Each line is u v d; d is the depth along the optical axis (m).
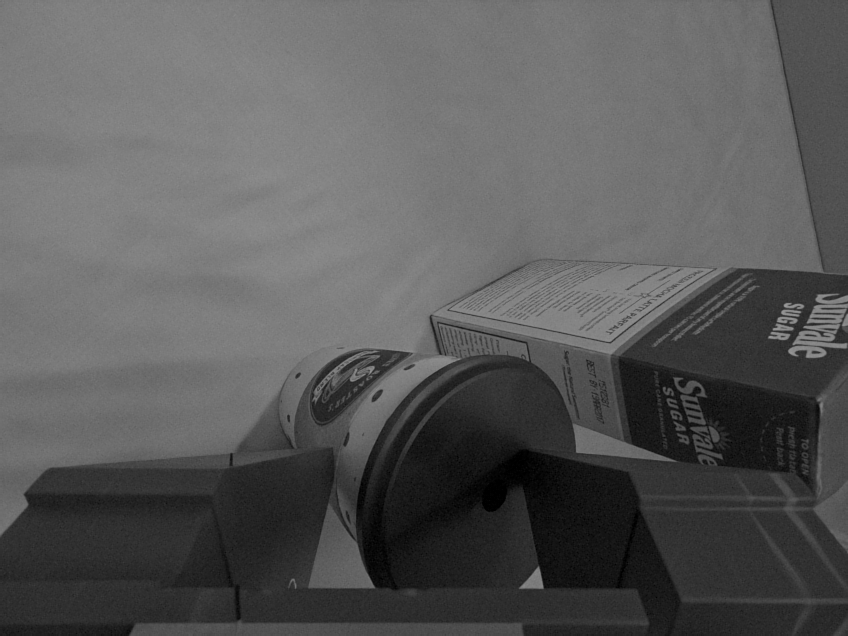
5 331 0.174
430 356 0.182
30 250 0.175
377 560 0.142
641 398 0.183
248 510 0.088
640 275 0.245
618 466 0.090
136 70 0.186
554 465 0.124
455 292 0.284
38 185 0.174
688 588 0.064
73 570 0.064
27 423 0.181
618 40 0.335
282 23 0.213
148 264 0.196
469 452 0.152
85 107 0.179
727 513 0.075
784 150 0.494
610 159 0.346
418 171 0.260
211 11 0.198
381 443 0.142
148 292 0.197
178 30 0.192
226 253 0.212
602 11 0.323
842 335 0.161
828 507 0.711
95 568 0.065
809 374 0.148
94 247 0.186
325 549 0.257
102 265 0.188
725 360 0.166
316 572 0.256
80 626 0.055
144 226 0.194
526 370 0.164
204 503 0.073
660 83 0.367
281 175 0.221
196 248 0.205
